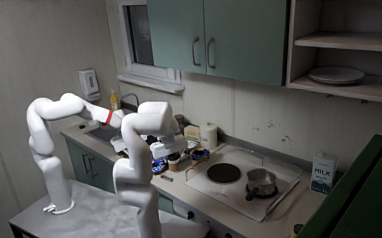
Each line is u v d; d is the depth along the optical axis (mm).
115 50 2501
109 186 2105
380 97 1006
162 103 1232
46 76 2186
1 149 2082
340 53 1280
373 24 1161
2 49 1946
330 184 1386
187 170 1591
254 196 1294
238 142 1873
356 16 1192
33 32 2055
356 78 1145
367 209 247
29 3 1996
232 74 1380
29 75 2101
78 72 2329
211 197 1464
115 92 2645
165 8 1532
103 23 2410
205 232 1368
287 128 1610
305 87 1178
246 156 1790
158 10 1572
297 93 1500
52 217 1547
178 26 1512
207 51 1380
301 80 1234
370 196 260
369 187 271
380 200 255
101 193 1699
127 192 1195
